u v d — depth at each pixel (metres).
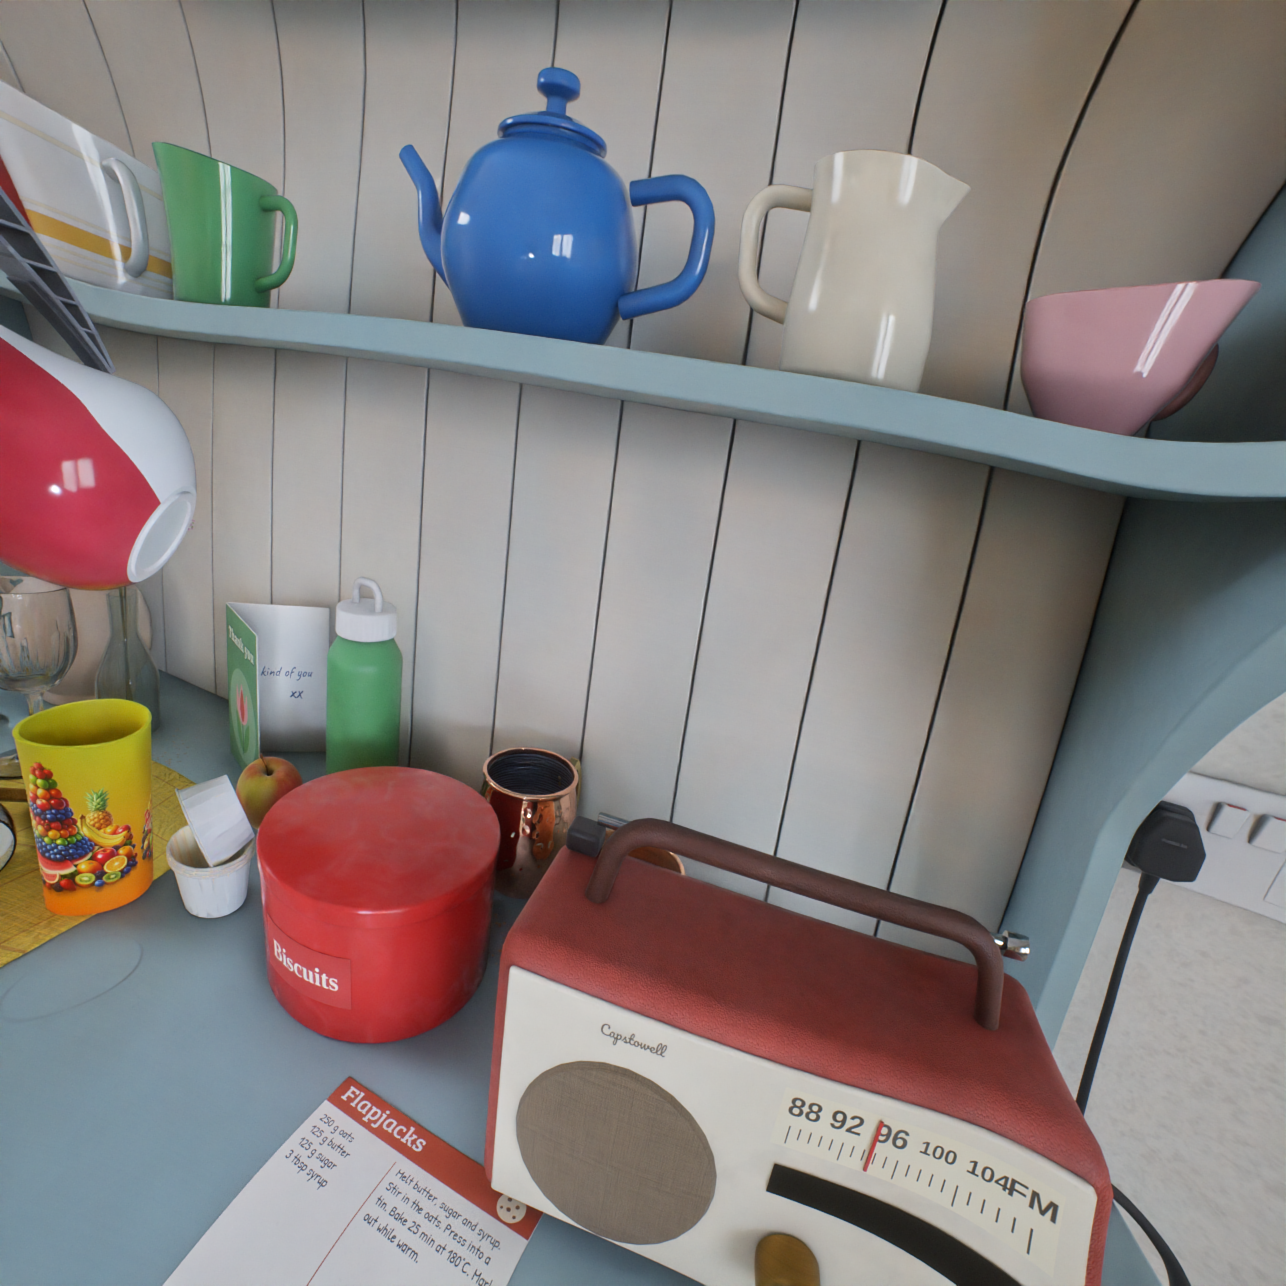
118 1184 0.345
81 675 0.726
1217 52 0.428
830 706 0.579
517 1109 0.324
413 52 0.592
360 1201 0.341
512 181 0.409
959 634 0.532
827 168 0.366
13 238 0.290
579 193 0.415
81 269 0.561
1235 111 0.429
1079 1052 0.594
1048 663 0.512
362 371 0.676
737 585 0.586
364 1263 0.319
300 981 0.424
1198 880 0.528
